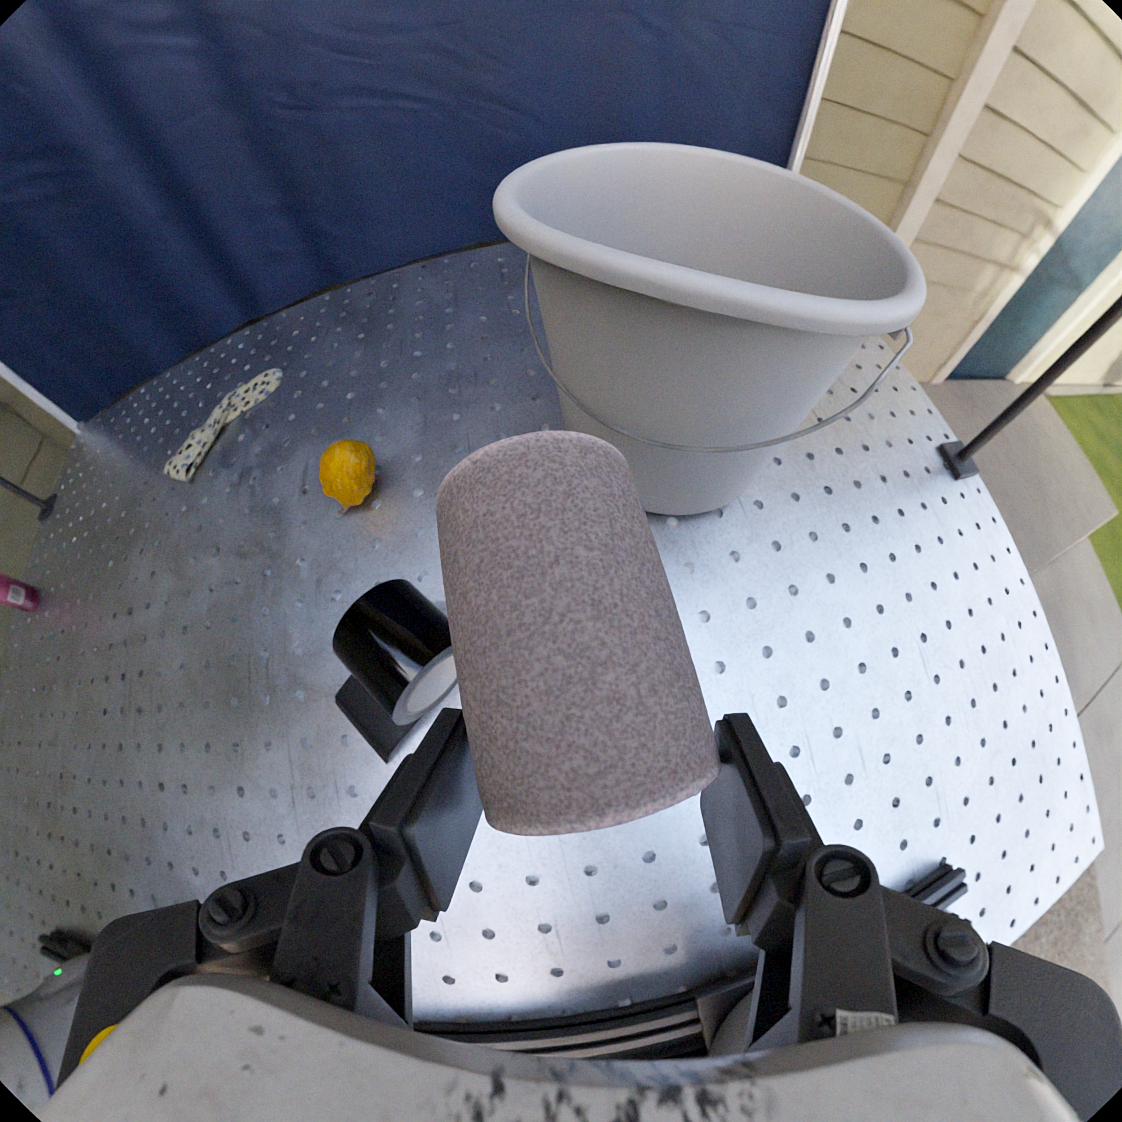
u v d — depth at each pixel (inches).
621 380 9.43
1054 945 21.00
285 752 12.71
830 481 16.37
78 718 12.68
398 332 21.77
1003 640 12.78
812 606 14.20
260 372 21.83
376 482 17.29
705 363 7.75
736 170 9.72
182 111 9.57
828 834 10.76
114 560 16.72
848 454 16.95
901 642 13.30
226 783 12.05
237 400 20.64
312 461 18.59
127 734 12.57
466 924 10.27
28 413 21.01
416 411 18.85
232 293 22.49
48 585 16.37
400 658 10.53
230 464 18.64
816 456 16.93
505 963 9.63
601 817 2.20
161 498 18.25
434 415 18.65
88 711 12.89
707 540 15.49
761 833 1.98
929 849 9.75
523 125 17.77
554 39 12.68
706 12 10.91
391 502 16.82
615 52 13.50
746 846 2.16
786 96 15.79
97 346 19.20
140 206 12.84
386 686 10.41
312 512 16.89
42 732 12.09
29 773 10.90
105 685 13.55
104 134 8.05
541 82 15.20
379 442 18.22
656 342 7.71
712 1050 6.64
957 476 16.14
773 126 18.18
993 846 9.11
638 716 2.49
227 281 21.36
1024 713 11.16
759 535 15.47
